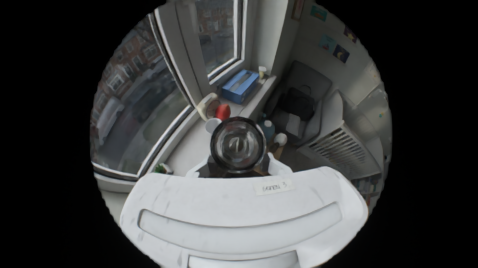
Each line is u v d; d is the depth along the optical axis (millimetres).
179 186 63
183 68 243
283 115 1145
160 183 62
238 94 439
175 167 363
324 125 920
